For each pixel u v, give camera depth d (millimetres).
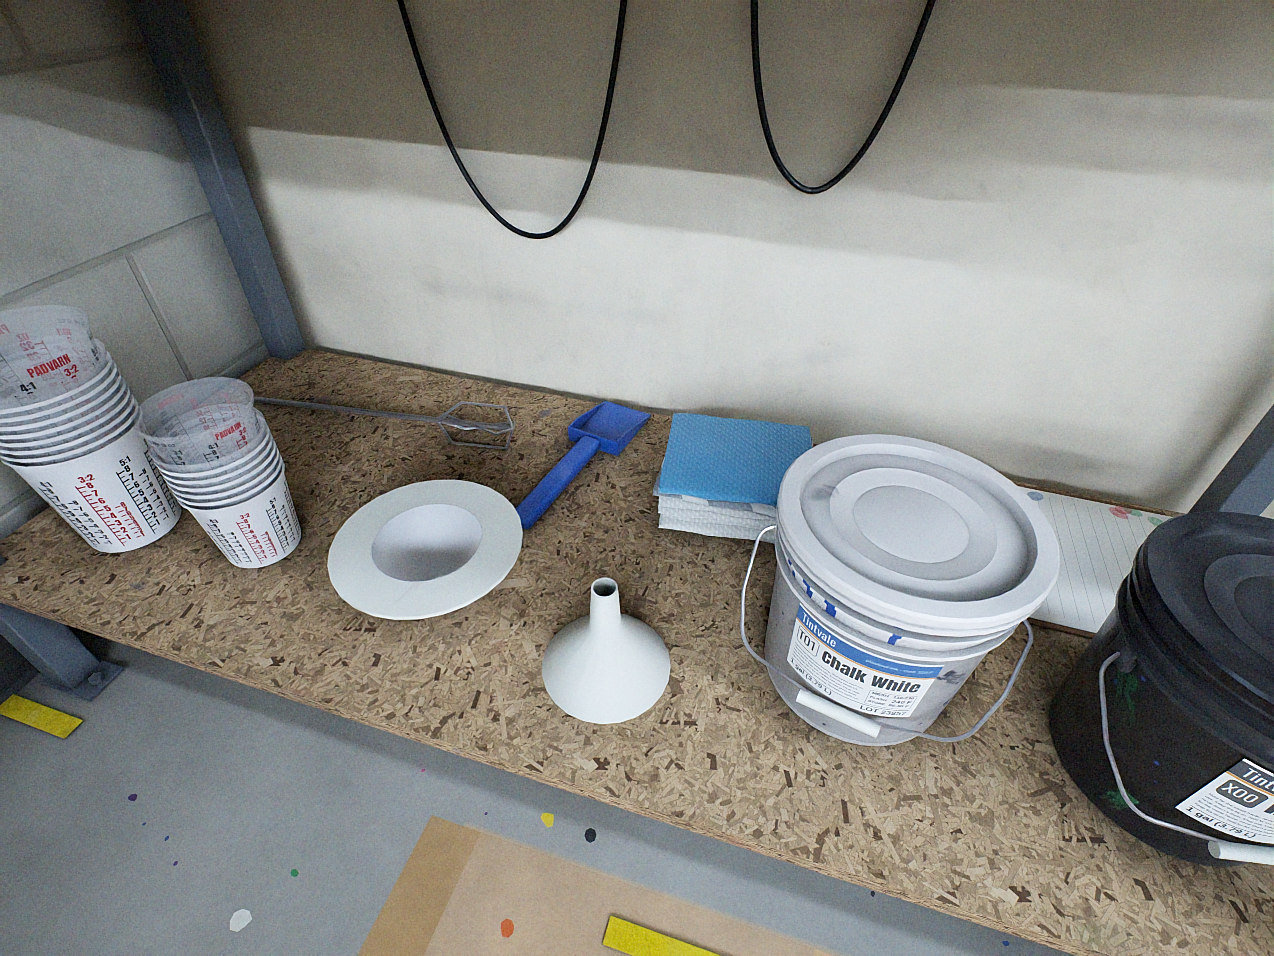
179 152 844
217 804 687
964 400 827
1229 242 641
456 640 615
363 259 968
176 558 688
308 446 840
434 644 611
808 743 542
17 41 658
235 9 789
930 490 507
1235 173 606
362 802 691
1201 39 557
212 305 937
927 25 606
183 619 628
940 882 463
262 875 636
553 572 682
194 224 887
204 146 809
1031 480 870
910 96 645
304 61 805
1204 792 424
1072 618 642
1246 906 453
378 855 652
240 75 842
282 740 743
